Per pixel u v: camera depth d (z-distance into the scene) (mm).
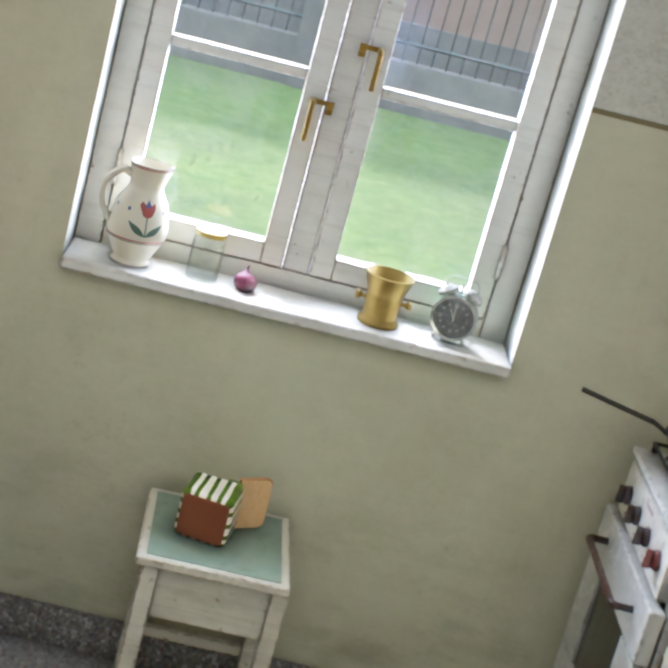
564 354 3445
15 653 3610
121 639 3577
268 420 3513
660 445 3414
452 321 3459
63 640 3671
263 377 3486
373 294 3448
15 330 3478
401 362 3464
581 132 3336
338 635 3650
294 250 3551
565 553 3572
